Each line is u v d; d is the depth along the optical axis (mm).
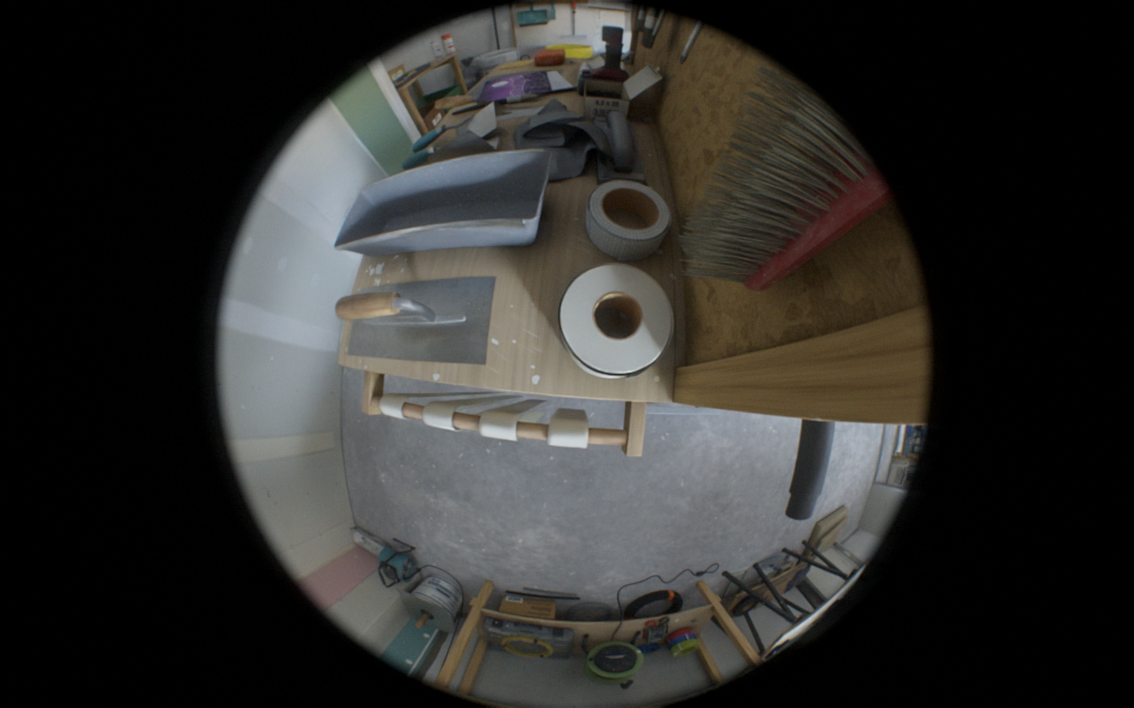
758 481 1004
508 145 353
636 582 936
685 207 293
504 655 554
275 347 525
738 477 1012
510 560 961
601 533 986
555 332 307
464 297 312
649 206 294
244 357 307
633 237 272
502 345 305
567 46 793
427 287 314
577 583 942
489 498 1008
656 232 273
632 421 314
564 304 257
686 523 986
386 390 1067
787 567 830
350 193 800
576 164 340
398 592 638
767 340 147
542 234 324
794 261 83
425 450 1032
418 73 446
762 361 136
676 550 964
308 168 386
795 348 104
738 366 166
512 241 297
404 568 775
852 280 63
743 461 1022
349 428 1035
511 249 321
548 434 311
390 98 440
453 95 891
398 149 844
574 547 976
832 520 837
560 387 299
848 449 996
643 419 315
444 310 310
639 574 947
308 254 652
